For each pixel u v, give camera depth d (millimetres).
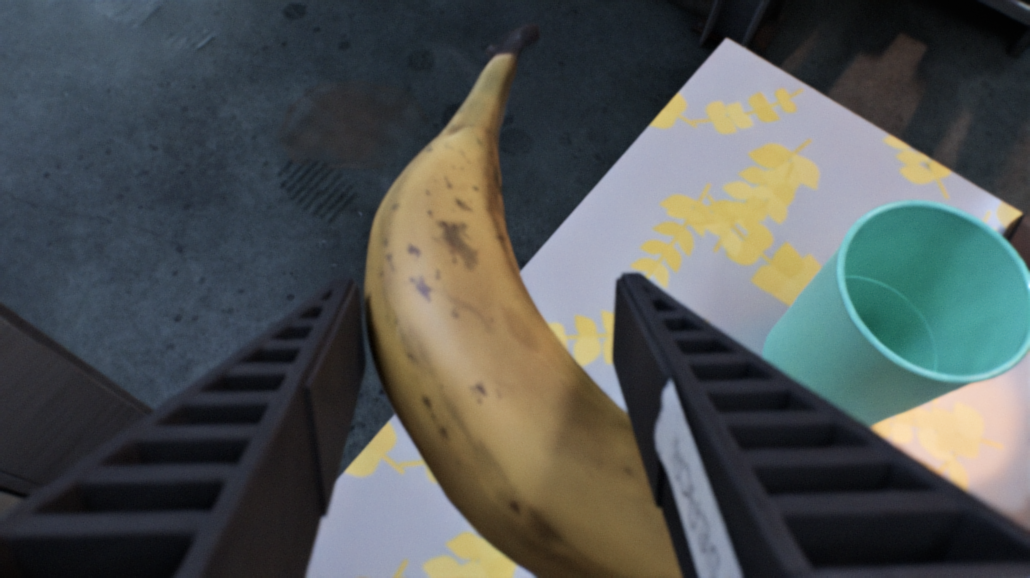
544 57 1512
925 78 1534
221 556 73
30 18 1494
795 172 420
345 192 1368
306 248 1319
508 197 1378
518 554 130
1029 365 379
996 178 1443
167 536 75
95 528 75
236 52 1483
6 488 329
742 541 79
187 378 1217
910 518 77
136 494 83
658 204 407
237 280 1289
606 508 124
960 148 1468
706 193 412
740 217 406
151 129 1403
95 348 1230
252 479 83
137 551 75
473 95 171
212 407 100
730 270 393
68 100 1421
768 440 94
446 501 340
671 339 117
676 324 127
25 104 1413
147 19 1506
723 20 1512
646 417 122
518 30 184
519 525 126
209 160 1382
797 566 68
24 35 1477
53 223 1317
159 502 84
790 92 442
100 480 83
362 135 1418
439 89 1469
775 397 102
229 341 1245
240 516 78
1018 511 350
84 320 1248
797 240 402
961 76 1540
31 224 1314
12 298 1258
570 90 1482
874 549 79
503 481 127
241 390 109
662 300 134
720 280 391
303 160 1391
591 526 123
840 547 78
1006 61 1561
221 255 1307
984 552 75
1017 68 1555
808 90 443
